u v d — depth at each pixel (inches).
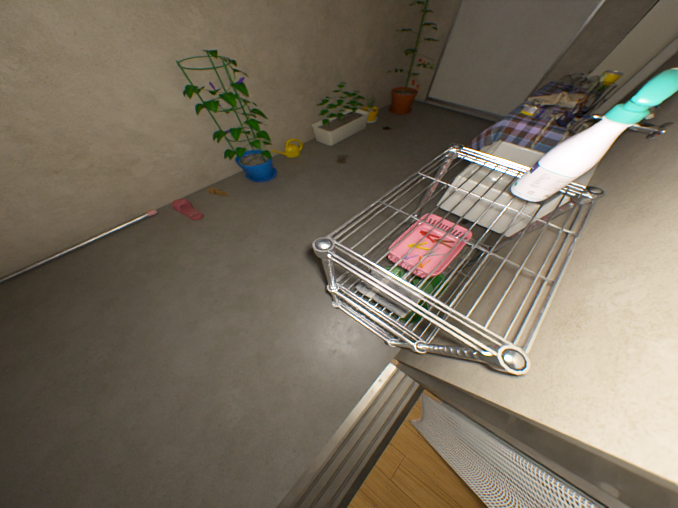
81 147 37.72
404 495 26.12
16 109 30.69
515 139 39.63
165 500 25.57
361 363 34.46
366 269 44.73
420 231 28.61
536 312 14.65
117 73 34.93
